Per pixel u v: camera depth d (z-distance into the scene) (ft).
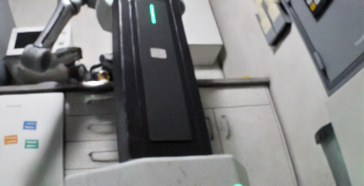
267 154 4.804
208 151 2.338
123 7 2.825
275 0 4.603
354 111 2.013
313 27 2.498
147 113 2.287
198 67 7.831
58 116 4.264
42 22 7.632
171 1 3.191
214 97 5.200
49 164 3.845
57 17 3.367
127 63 2.474
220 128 4.892
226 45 7.587
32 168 3.749
